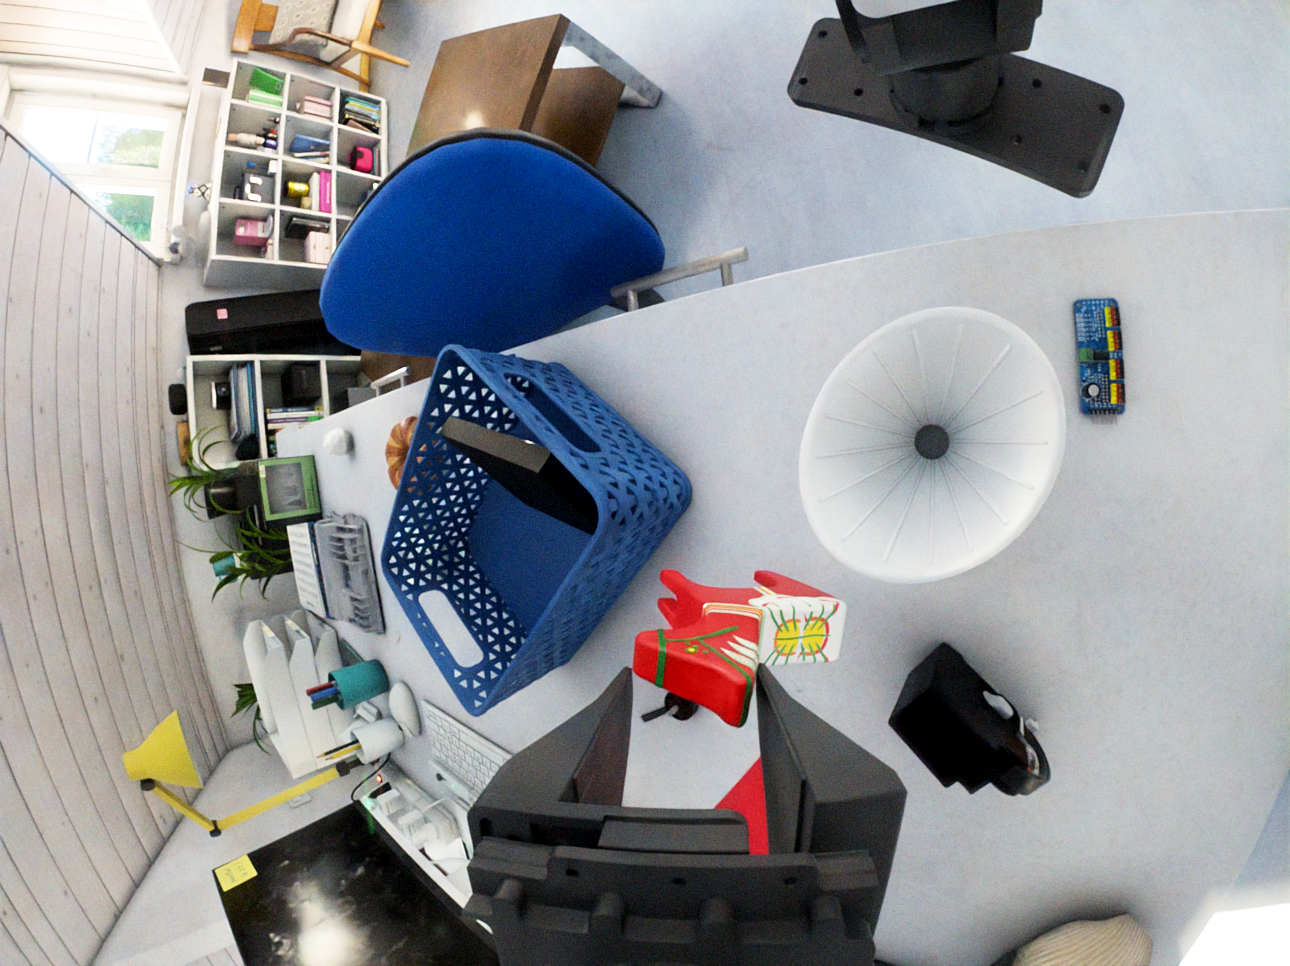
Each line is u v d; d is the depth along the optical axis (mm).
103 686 1094
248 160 1757
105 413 1310
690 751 384
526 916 74
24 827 602
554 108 1242
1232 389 116
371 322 551
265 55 1925
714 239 1153
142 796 1106
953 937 223
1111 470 169
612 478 296
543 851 85
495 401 431
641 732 420
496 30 985
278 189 1833
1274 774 87
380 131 2235
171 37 1374
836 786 83
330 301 512
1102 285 158
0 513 783
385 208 383
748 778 345
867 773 85
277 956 401
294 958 403
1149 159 446
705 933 63
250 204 1742
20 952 417
